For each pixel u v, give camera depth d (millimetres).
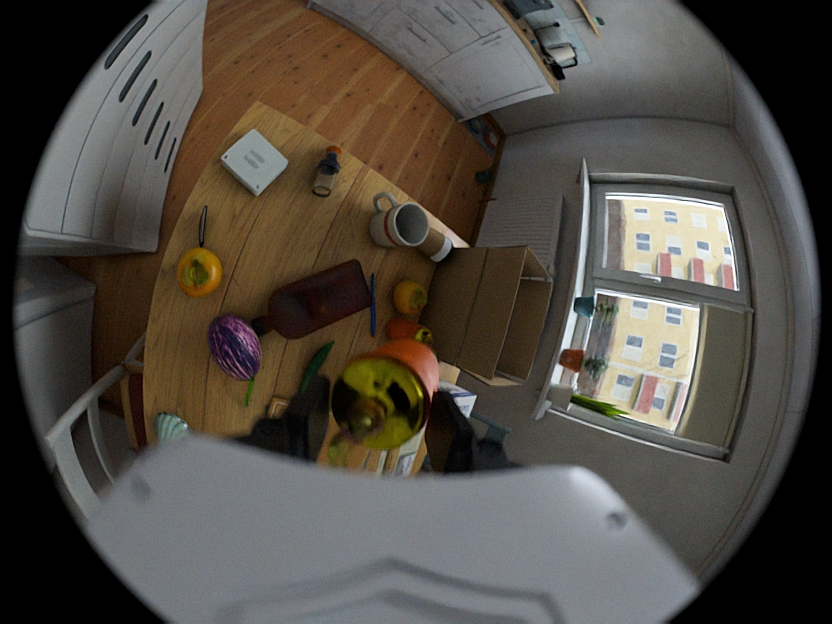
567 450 897
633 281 956
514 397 1220
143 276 533
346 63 880
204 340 287
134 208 314
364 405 88
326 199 392
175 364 249
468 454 71
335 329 450
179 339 254
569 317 1032
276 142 303
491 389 1339
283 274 368
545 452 973
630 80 626
